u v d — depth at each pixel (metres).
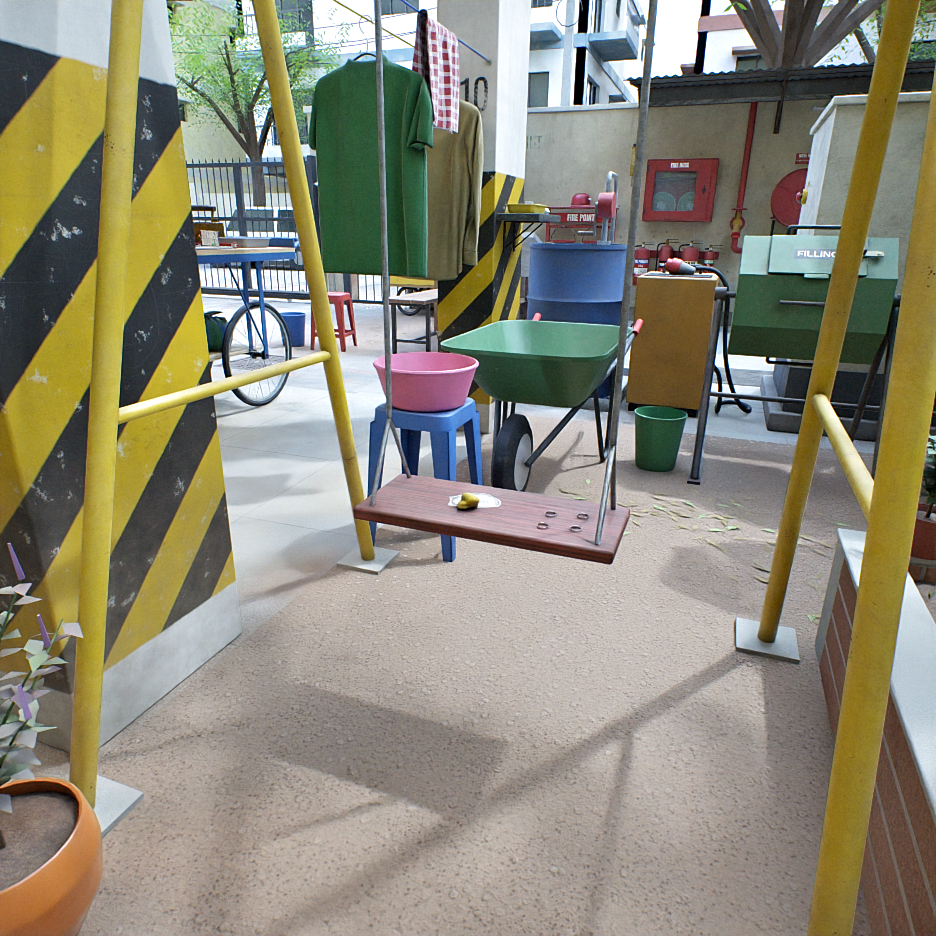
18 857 0.848
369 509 1.202
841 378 3.234
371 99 2.259
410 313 7.703
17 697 0.782
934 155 0.636
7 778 0.859
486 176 2.883
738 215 6.649
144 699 1.356
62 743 1.249
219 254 3.160
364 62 2.236
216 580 1.515
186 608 1.435
